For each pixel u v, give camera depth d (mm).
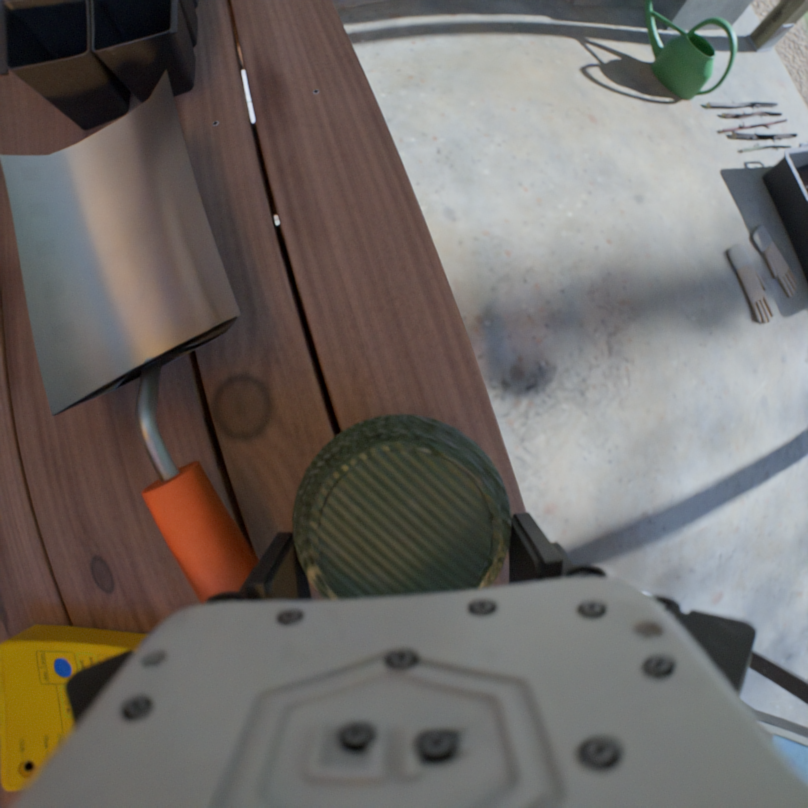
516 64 1228
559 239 1158
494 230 1146
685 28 1332
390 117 1165
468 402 198
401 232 205
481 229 1144
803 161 1217
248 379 192
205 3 216
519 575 134
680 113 1271
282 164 205
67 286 163
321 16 219
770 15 1282
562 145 1198
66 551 175
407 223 205
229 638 67
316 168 206
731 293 1193
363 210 205
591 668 54
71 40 171
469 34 1233
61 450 181
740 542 1108
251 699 51
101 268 176
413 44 1209
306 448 191
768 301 1188
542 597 75
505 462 197
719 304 1184
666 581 1078
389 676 59
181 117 204
